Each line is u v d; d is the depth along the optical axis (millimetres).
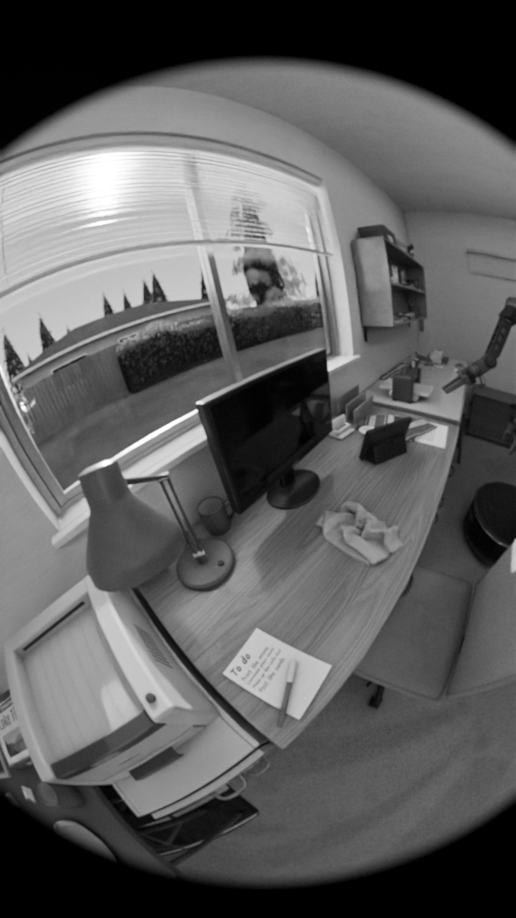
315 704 325
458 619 562
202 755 267
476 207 726
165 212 400
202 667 418
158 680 271
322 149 521
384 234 829
